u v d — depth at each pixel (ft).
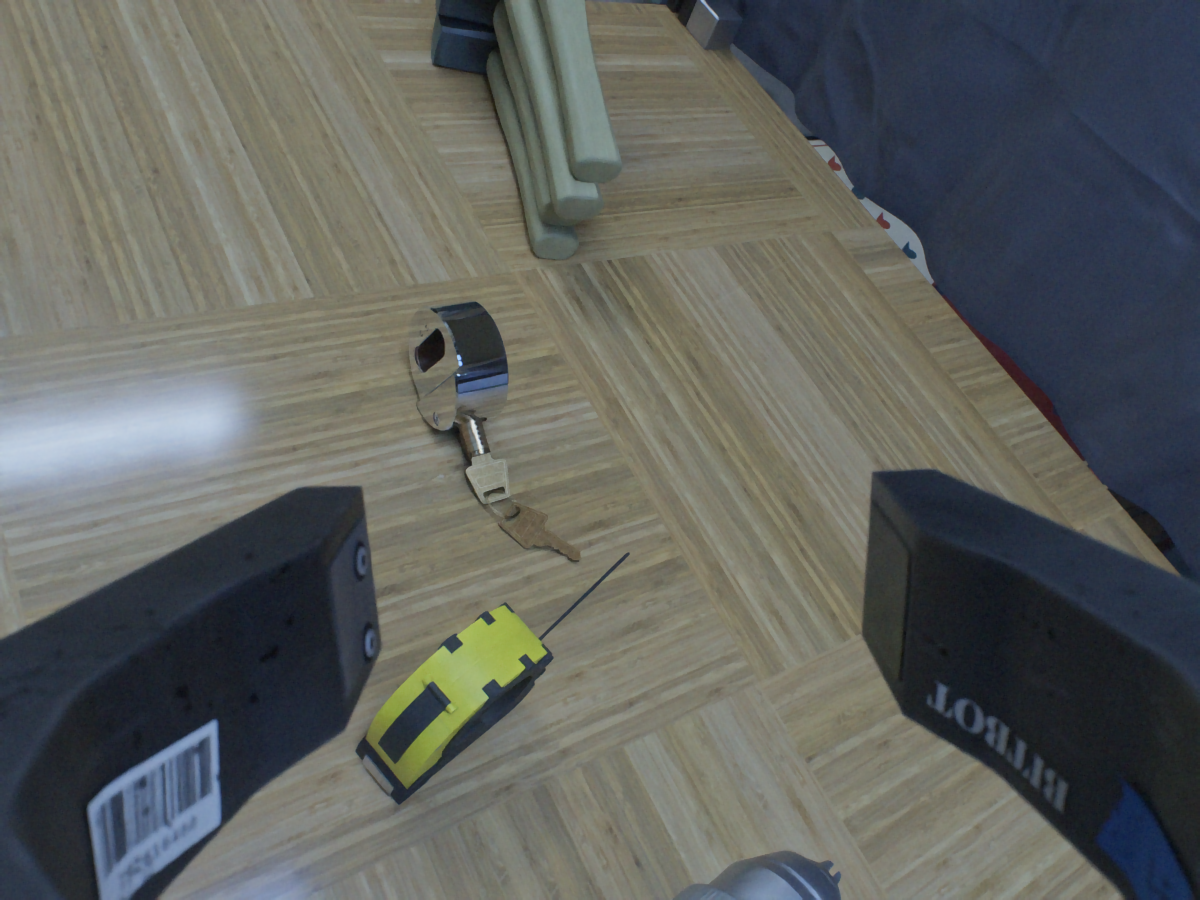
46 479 1.512
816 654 1.827
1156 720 0.263
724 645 1.766
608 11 3.112
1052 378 2.610
